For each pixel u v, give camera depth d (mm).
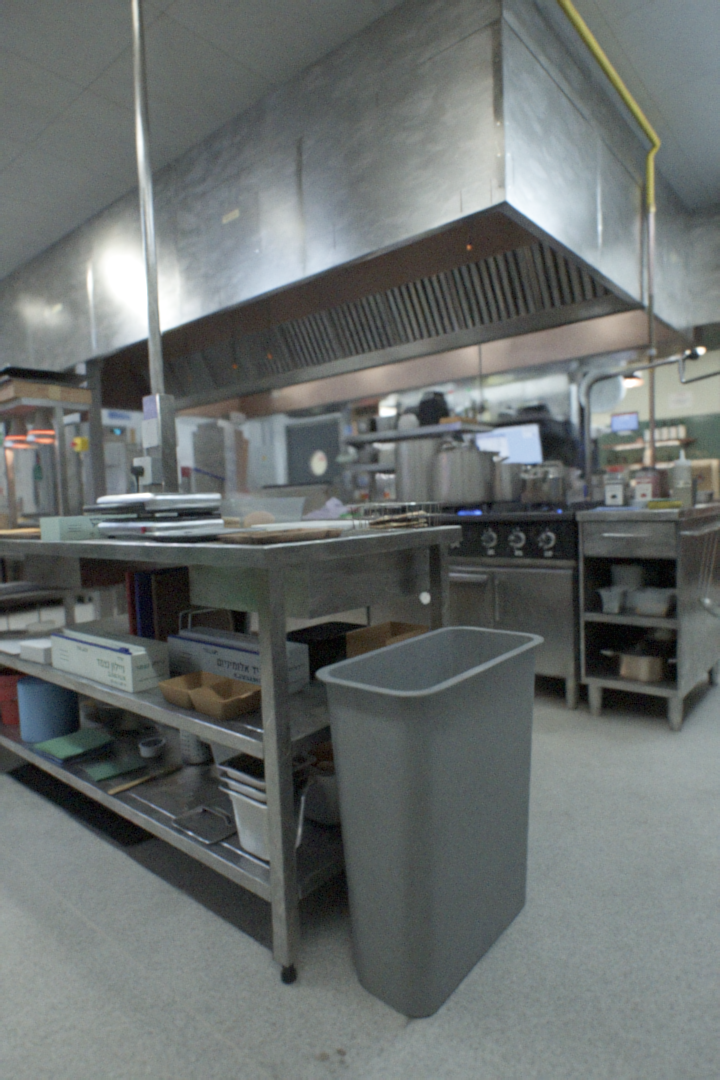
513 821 1381
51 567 2225
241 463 5917
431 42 2173
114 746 2013
